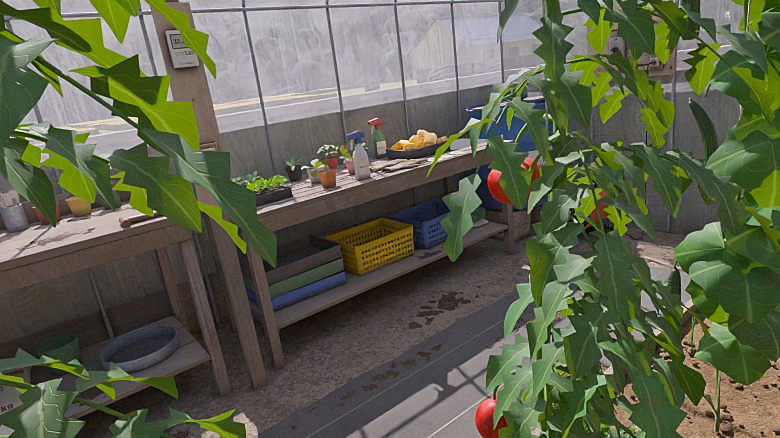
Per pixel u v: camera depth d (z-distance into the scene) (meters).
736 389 1.203
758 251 0.823
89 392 1.863
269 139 2.702
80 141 0.287
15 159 0.235
